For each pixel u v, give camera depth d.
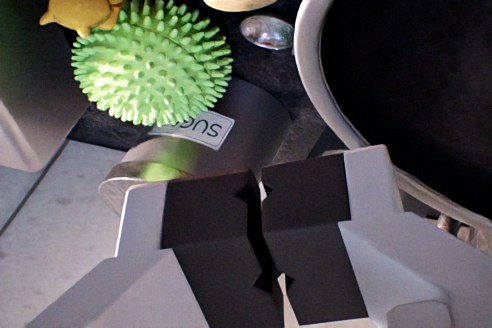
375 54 0.484
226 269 0.125
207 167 0.661
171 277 0.123
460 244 0.111
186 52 0.607
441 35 0.502
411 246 0.113
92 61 0.613
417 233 0.114
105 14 0.585
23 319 0.771
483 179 0.513
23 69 0.655
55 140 0.712
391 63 0.492
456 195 0.499
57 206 0.830
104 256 0.795
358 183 0.125
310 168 0.130
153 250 0.123
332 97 0.453
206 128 0.673
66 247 0.805
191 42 0.610
